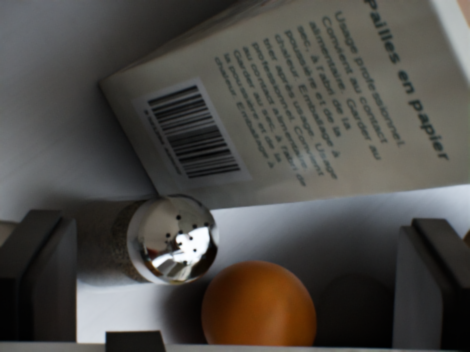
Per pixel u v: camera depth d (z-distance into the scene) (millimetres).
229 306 445
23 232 156
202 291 483
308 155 364
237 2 497
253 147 389
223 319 445
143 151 463
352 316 523
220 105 392
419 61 296
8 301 134
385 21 299
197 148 423
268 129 375
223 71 379
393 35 299
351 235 527
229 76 377
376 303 531
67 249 163
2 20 445
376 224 535
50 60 455
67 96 457
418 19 288
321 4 317
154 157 458
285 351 99
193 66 394
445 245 154
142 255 383
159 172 462
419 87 302
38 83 451
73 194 455
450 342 137
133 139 465
